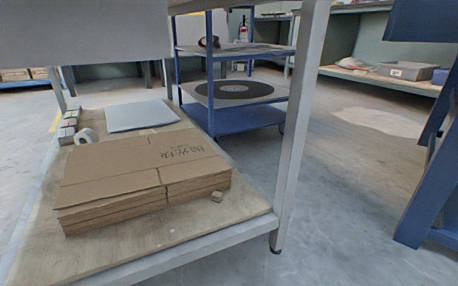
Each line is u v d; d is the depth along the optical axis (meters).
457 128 0.616
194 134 0.996
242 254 0.792
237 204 0.737
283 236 0.753
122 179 0.710
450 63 2.229
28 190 1.120
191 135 0.988
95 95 2.668
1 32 0.351
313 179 1.169
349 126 1.763
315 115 1.985
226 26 2.867
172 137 0.973
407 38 0.666
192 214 0.700
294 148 0.588
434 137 1.342
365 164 1.287
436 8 0.609
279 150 1.442
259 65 4.421
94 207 0.613
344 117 1.933
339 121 1.856
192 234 0.633
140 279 0.572
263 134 1.655
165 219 0.684
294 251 0.800
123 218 0.681
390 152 1.402
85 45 0.400
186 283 0.706
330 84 2.989
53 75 1.464
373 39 2.812
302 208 0.986
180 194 0.726
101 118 1.448
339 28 2.794
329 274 0.726
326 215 0.949
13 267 0.553
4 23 0.348
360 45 2.969
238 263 0.763
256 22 4.027
